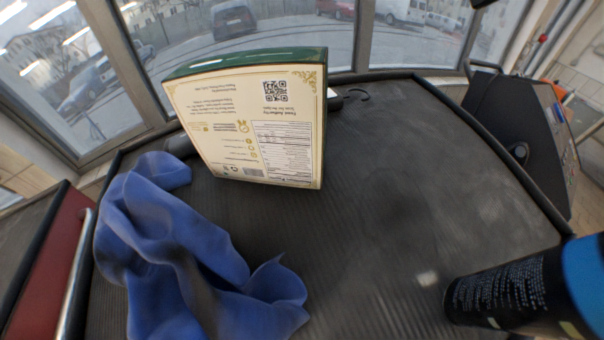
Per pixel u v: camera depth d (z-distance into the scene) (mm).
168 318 100
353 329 108
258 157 165
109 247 128
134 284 98
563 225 100
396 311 112
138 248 104
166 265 136
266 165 173
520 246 115
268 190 197
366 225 166
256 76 102
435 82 812
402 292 122
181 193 198
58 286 129
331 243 158
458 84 841
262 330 86
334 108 268
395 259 142
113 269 100
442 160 209
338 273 140
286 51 107
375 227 164
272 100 115
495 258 117
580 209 749
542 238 110
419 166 205
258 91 111
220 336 81
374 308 117
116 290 112
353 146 231
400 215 169
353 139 239
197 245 143
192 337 80
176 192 199
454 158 210
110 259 118
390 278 132
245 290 113
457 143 228
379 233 160
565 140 247
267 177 189
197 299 101
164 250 110
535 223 125
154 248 108
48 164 340
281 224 172
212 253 141
